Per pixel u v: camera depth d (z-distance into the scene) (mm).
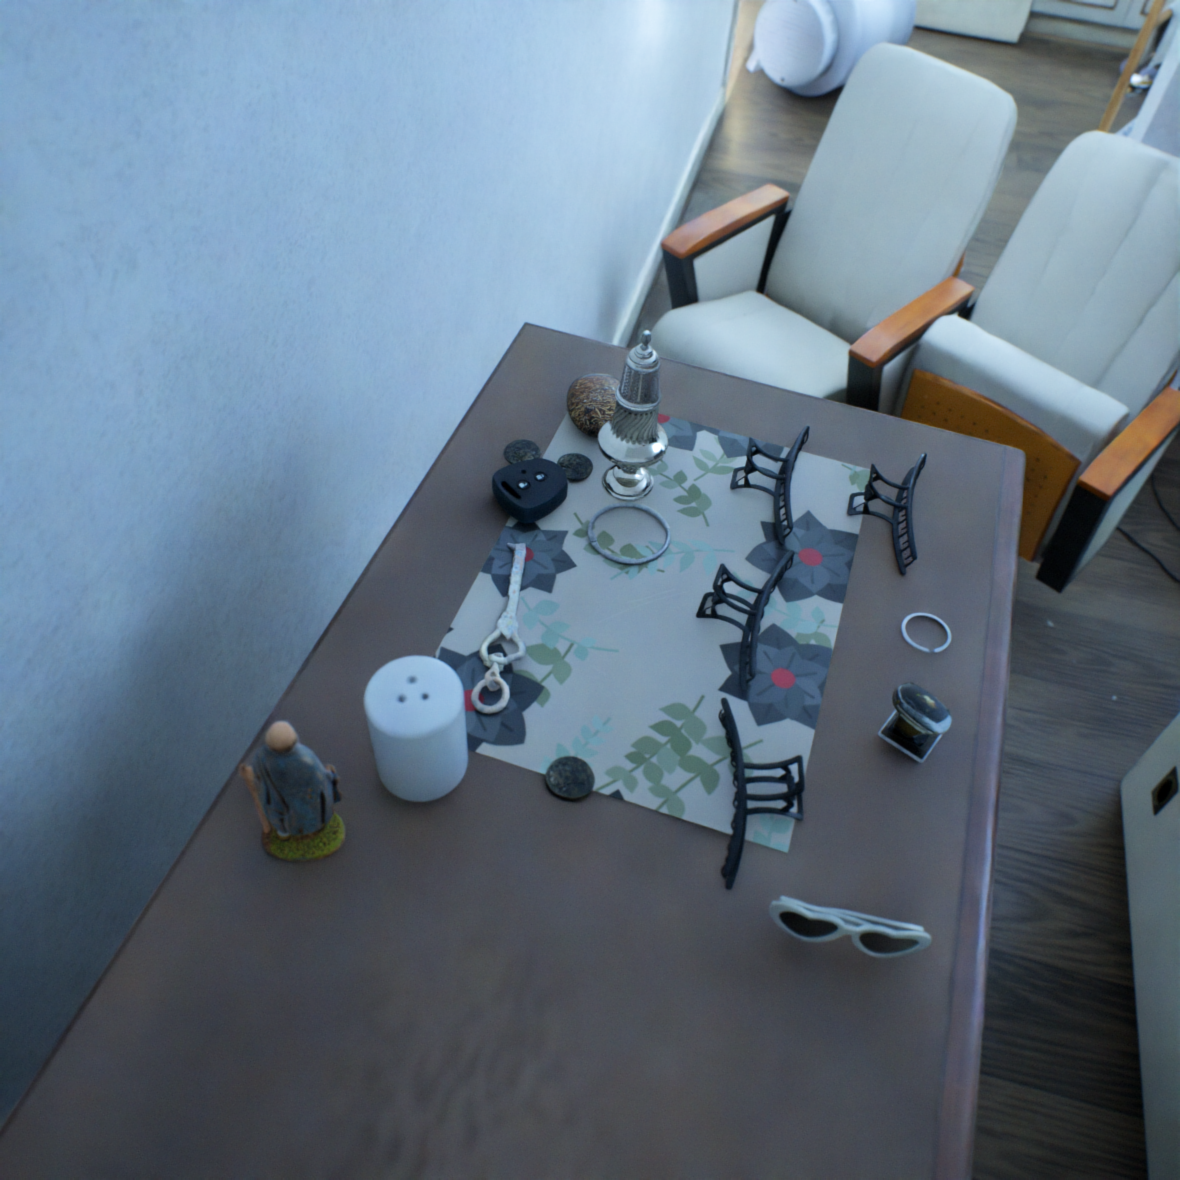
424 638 647
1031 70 3935
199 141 659
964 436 814
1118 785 1885
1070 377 1833
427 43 978
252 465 833
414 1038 493
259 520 869
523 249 1491
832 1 3390
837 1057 501
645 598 680
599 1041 498
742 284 2281
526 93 1325
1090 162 1847
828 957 533
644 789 588
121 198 598
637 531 719
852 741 621
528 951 524
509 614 655
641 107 2135
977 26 4063
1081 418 1778
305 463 932
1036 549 2031
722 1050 500
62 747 669
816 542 725
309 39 763
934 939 544
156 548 723
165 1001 495
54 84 526
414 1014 500
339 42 809
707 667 647
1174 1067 1405
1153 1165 1395
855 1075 497
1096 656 2080
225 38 661
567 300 1870
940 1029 514
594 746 604
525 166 1400
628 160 2132
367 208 933
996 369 1846
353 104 858
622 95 1918
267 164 747
